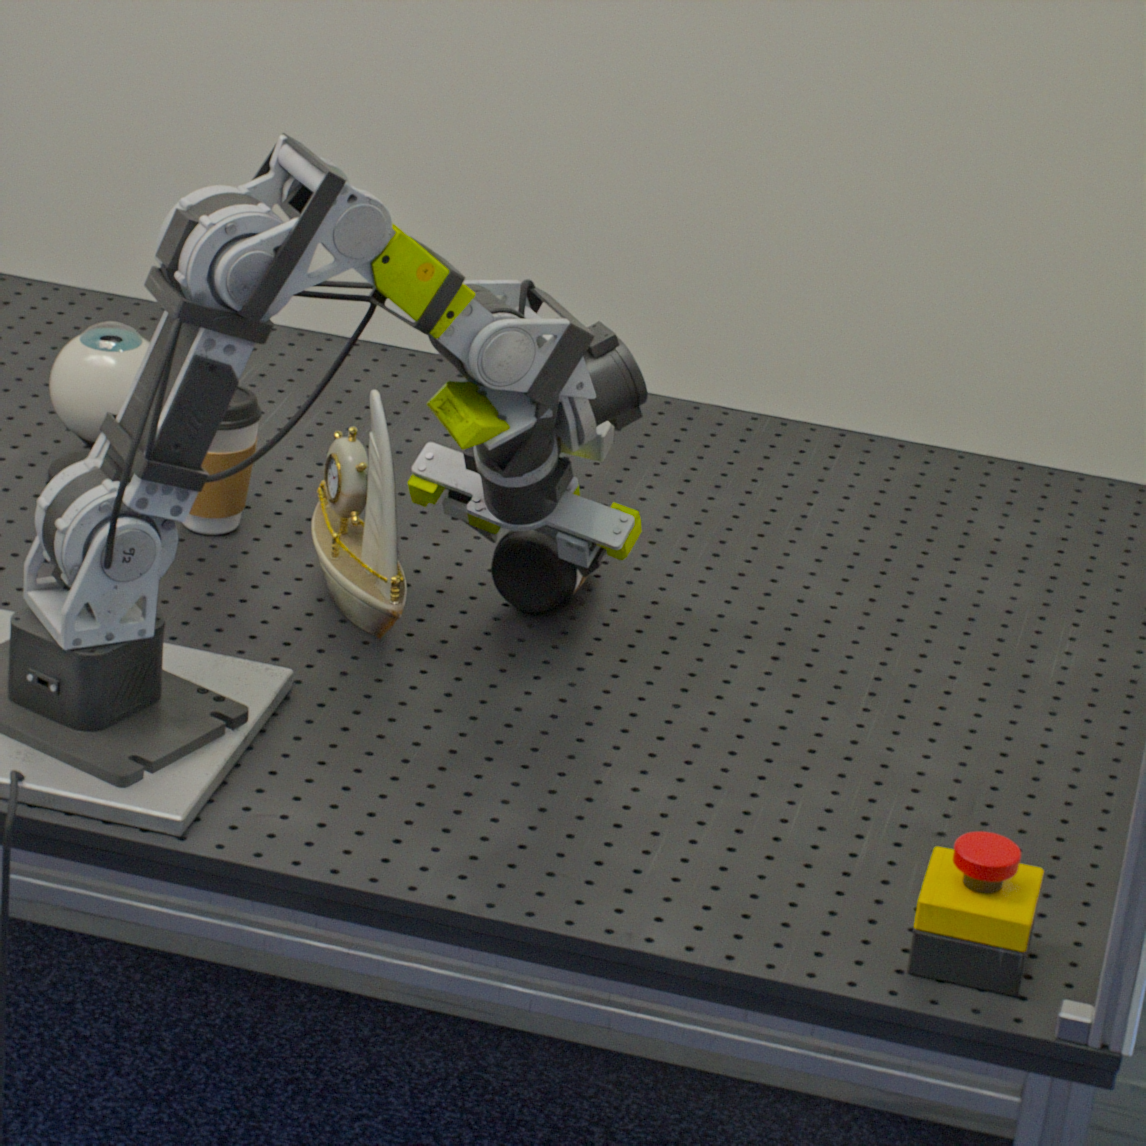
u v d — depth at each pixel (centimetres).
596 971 198.9
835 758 221.8
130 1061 303.8
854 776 219.7
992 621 243.5
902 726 226.9
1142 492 268.2
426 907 200.0
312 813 208.5
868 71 262.1
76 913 322.0
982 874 195.4
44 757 208.9
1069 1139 196.3
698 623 238.5
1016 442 271.0
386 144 274.9
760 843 210.4
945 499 263.1
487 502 227.4
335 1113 299.4
